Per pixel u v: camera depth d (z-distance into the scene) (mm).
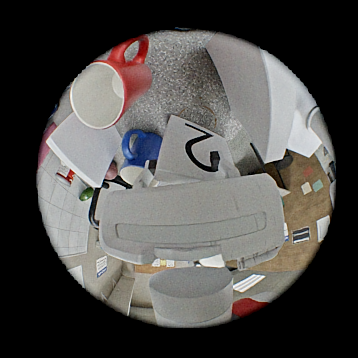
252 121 81
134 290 969
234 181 89
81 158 99
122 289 632
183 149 129
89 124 73
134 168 212
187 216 80
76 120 74
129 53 55
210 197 85
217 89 121
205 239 71
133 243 71
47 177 136
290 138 238
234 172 102
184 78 108
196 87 121
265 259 57
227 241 65
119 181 345
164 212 84
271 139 61
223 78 91
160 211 85
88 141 108
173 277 66
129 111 149
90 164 119
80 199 374
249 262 60
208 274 68
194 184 94
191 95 134
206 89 123
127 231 80
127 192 99
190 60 81
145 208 87
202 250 56
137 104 140
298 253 562
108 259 711
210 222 77
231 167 106
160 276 66
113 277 693
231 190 85
